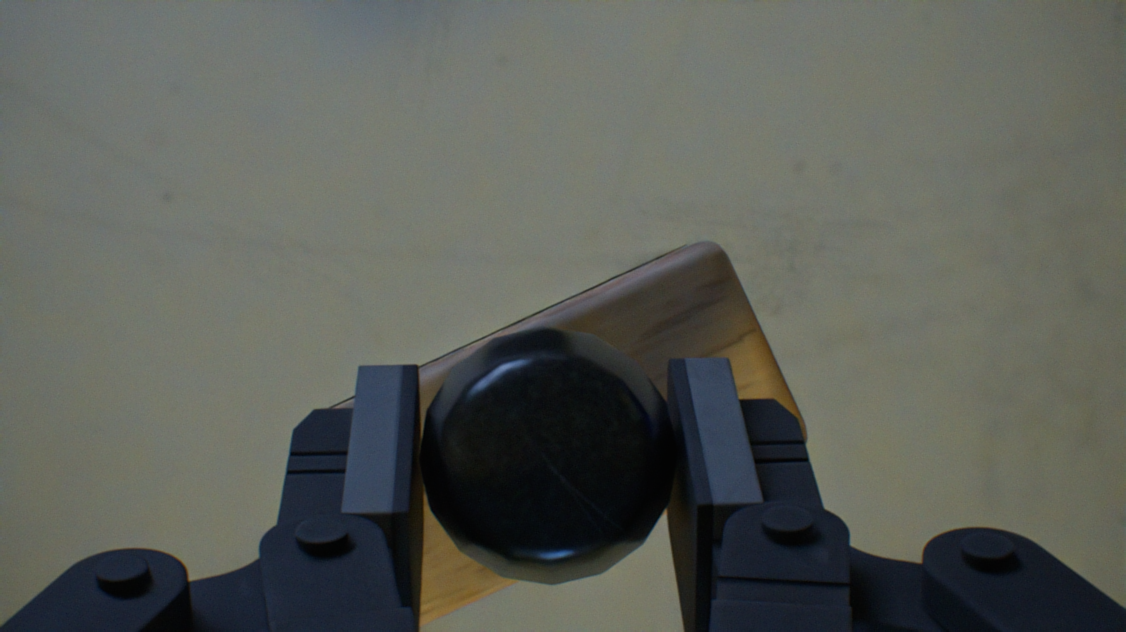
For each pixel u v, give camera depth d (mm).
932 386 407
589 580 395
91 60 417
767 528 204
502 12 423
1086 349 410
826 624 181
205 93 416
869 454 403
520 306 408
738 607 184
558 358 222
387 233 410
